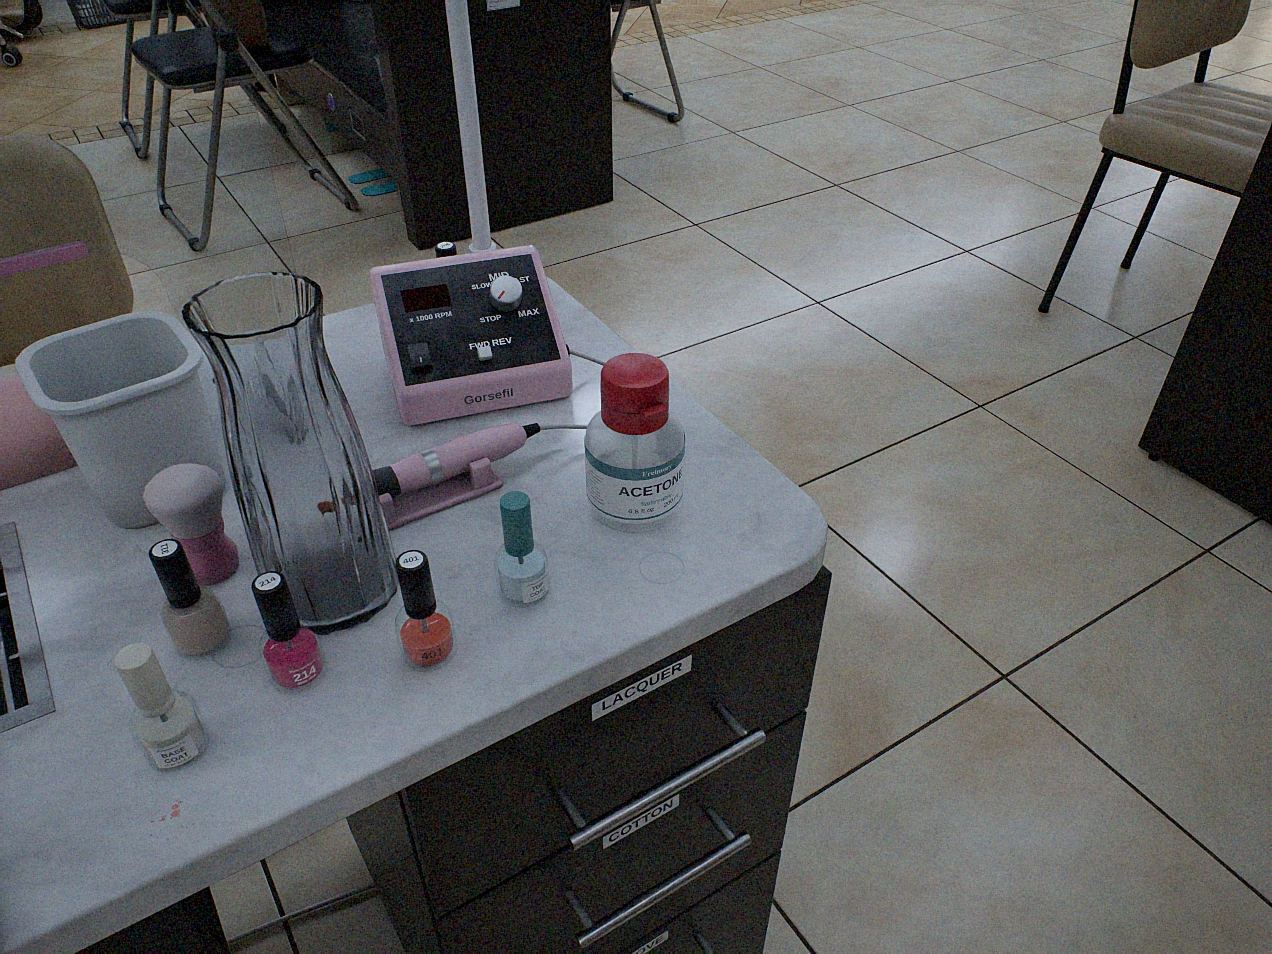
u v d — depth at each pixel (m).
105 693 0.549
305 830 0.506
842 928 1.216
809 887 1.257
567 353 0.761
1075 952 1.195
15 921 0.448
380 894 1.167
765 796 0.819
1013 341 2.304
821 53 4.081
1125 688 1.510
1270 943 1.205
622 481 0.625
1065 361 2.238
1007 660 1.552
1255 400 1.731
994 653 1.563
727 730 0.717
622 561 0.634
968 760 1.407
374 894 1.246
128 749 0.520
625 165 3.124
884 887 1.258
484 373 0.741
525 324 0.761
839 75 3.854
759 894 0.938
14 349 1.108
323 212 2.835
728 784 0.767
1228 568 1.716
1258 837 1.316
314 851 1.291
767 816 0.845
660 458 0.620
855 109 3.549
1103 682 1.519
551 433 0.741
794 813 1.339
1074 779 1.384
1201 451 1.854
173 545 0.532
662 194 2.950
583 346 0.838
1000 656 1.558
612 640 0.582
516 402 0.760
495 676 0.560
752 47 4.141
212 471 0.590
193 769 0.511
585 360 0.821
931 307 2.427
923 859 1.288
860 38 4.257
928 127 3.410
